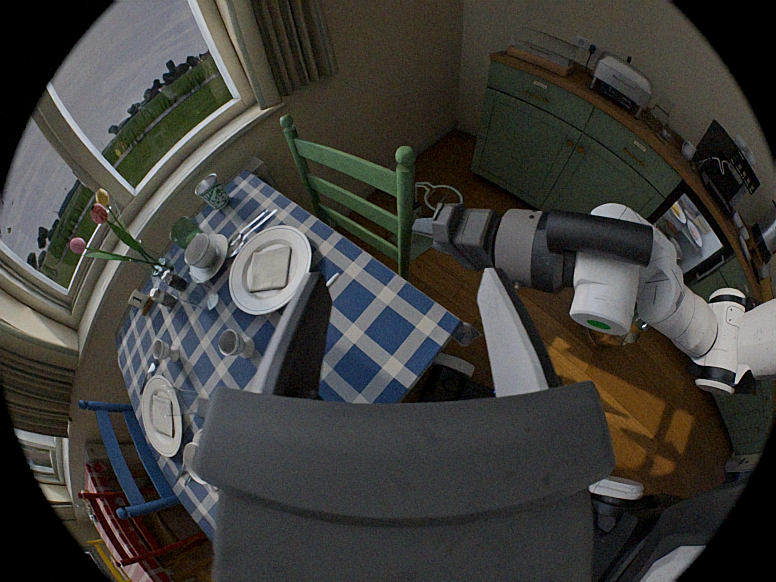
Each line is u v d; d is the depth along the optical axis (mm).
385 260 1314
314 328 86
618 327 146
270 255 480
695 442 528
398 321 413
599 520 120
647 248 107
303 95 698
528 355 60
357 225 651
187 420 360
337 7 446
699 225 438
